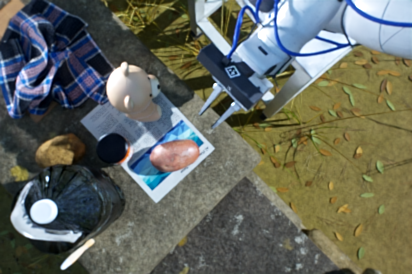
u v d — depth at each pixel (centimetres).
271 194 109.2
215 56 72.7
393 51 64.7
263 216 106.5
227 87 73.1
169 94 101.7
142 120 97.7
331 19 77.4
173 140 96.7
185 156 95.1
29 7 102.4
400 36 61.8
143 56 102.5
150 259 98.2
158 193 99.5
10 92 101.0
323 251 107.2
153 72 102.2
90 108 101.4
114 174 100.0
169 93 101.7
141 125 100.9
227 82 72.4
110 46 102.8
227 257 105.6
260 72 75.9
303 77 103.4
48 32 99.3
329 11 74.9
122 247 98.5
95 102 101.5
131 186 99.7
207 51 72.6
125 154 92.5
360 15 59.2
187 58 176.1
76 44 102.0
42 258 166.2
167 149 94.8
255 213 106.6
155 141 100.6
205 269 105.3
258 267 105.4
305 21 75.3
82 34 102.4
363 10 65.1
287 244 105.9
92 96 100.6
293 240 106.0
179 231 98.7
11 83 101.1
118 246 98.5
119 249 98.4
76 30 101.3
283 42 77.7
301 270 105.3
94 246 98.5
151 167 100.0
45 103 98.8
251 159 100.2
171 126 100.9
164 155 94.6
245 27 177.3
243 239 106.0
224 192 99.7
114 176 99.9
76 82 100.7
